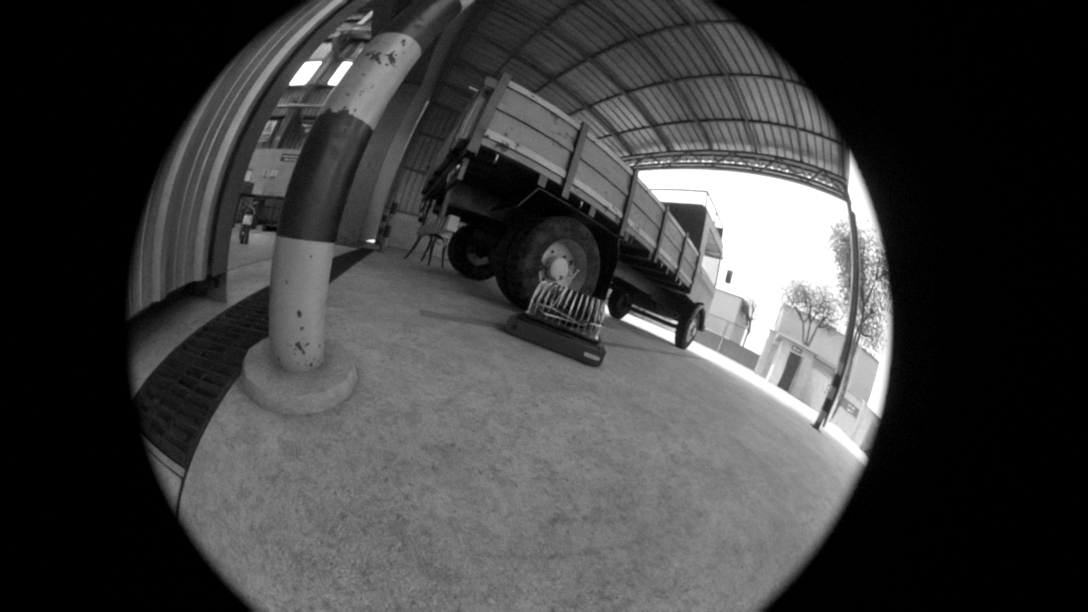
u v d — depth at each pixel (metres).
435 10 0.127
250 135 0.197
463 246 2.849
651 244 1.943
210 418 0.120
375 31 0.844
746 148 1.904
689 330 3.428
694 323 3.456
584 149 1.311
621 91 2.538
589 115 3.790
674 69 1.428
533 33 1.792
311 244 0.252
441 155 1.730
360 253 2.502
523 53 2.399
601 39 1.521
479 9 1.068
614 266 1.845
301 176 0.201
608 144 4.588
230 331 0.292
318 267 0.278
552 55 2.286
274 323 0.251
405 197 5.564
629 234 1.773
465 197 1.686
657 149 3.791
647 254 2.012
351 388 0.361
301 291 0.263
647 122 3.026
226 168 0.185
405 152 5.046
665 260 2.168
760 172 1.785
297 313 0.267
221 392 0.169
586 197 1.459
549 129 1.158
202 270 0.219
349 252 2.319
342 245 2.890
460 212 2.432
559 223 1.465
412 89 2.302
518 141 1.120
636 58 1.629
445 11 0.139
